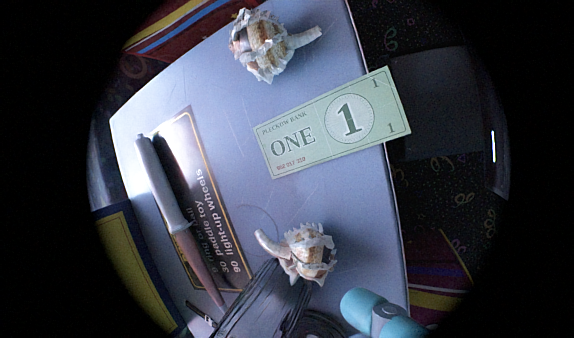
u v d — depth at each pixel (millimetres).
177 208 279
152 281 350
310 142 200
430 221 980
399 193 1012
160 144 283
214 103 233
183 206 290
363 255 205
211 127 241
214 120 238
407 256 823
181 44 365
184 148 265
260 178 231
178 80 247
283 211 229
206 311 337
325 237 181
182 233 271
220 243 276
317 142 198
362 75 172
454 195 915
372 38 909
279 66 176
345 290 221
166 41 336
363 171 188
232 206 255
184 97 249
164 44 342
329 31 173
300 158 206
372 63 935
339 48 173
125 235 326
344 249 211
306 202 216
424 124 695
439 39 801
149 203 327
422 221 995
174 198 281
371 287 209
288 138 207
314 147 200
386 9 853
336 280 223
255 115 217
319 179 205
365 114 176
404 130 167
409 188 990
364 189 191
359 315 82
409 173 976
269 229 241
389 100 166
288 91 198
